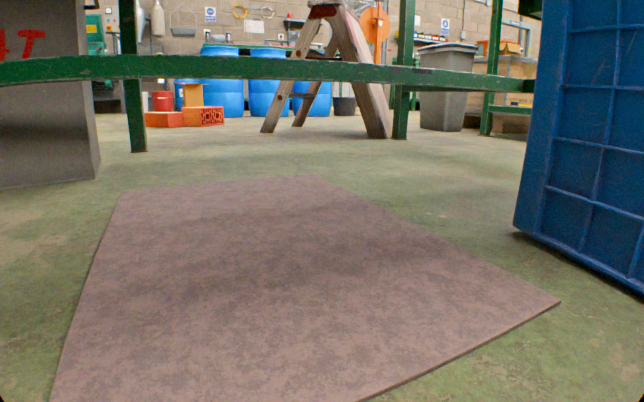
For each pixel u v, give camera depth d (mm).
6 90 568
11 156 604
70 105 644
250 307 269
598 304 273
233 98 2868
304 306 272
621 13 267
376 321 254
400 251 373
